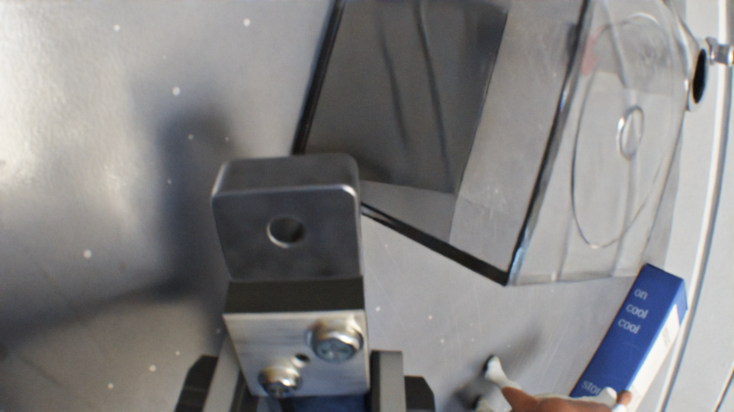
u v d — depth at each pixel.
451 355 0.247
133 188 0.130
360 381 0.105
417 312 0.219
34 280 0.118
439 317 0.230
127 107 0.122
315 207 0.090
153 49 0.120
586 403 0.242
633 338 0.372
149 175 0.131
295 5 0.141
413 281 0.210
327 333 0.092
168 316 0.147
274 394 0.102
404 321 0.215
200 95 0.134
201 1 0.123
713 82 0.480
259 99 0.145
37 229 0.115
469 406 0.278
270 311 0.094
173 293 0.145
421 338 0.227
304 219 0.092
